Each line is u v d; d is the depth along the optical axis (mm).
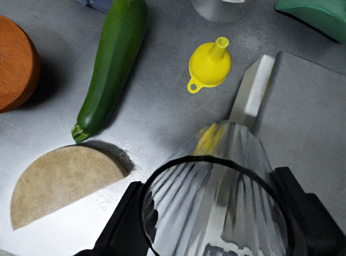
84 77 268
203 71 252
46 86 263
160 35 282
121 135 263
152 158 263
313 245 58
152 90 273
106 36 228
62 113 261
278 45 293
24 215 218
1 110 208
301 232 61
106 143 261
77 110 263
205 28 288
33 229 244
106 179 226
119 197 255
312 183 186
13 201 220
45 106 261
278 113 191
